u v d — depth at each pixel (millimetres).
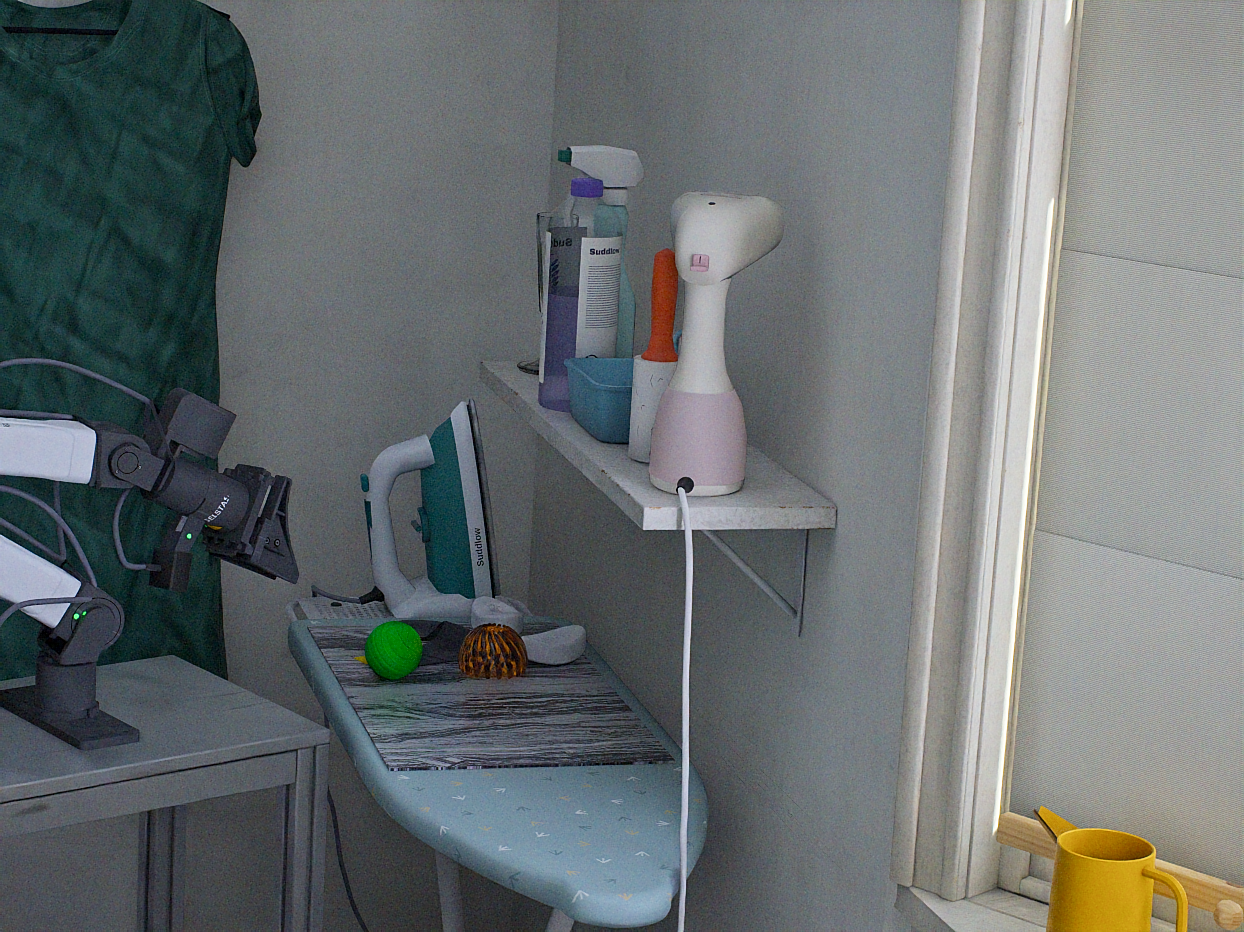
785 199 2966
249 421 3880
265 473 3216
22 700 3184
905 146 2641
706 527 2784
